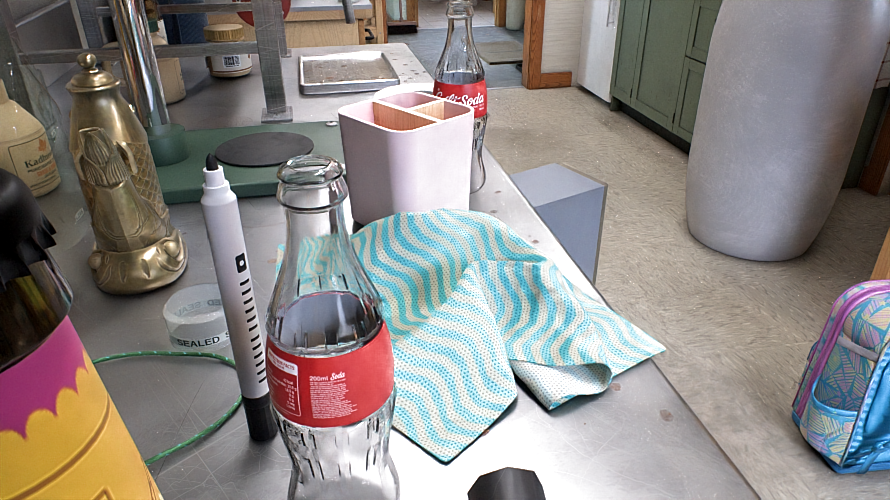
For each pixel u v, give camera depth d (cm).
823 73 184.5
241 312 30.1
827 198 207.5
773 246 215.2
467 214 46.7
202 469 32.6
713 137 210.8
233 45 79.9
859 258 222.2
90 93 42.3
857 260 221.0
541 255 44.1
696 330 185.9
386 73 100.4
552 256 51.5
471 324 38.5
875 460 137.6
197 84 98.9
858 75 186.4
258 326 31.2
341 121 52.0
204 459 33.1
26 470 7.2
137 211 44.0
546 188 169.1
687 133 295.8
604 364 38.3
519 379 38.5
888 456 134.8
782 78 188.3
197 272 49.6
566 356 38.1
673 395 37.2
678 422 35.3
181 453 33.5
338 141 71.0
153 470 32.5
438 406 35.9
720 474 32.1
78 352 8.0
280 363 23.8
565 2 395.0
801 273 213.6
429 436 34.2
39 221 7.2
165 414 36.0
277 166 64.6
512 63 479.4
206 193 27.3
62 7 107.0
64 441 7.6
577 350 38.3
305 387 23.6
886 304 127.4
